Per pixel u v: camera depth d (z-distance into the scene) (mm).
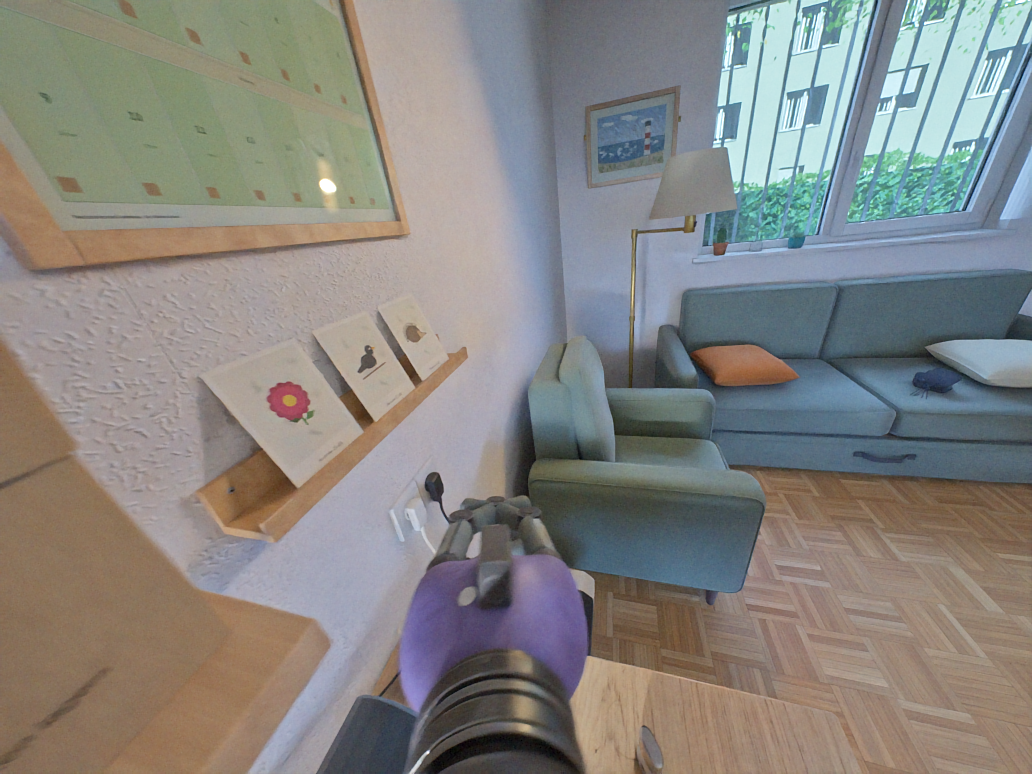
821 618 1126
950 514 1409
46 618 97
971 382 1541
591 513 1068
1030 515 1363
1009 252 1752
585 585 952
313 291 416
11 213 198
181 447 290
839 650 1043
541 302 1689
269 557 365
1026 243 1720
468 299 854
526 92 1390
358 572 492
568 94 1910
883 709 915
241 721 117
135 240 250
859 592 1183
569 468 1087
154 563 120
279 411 353
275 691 128
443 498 734
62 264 217
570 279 2383
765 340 2017
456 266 789
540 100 1645
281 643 138
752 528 942
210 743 111
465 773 81
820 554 1322
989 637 1027
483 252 948
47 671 97
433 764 96
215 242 300
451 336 766
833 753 385
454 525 218
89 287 239
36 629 95
